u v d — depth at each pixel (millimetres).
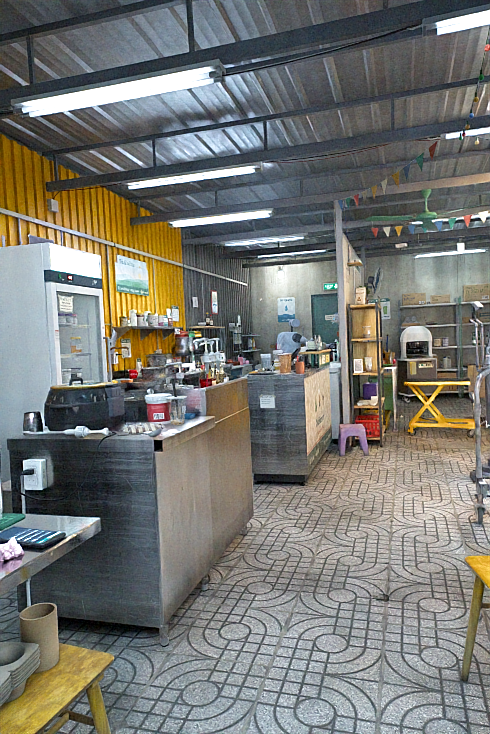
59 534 1192
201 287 8484
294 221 7913
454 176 6045
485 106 4353
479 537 3188
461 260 9992
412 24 2519
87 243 5473
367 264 10472
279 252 9007
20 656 1292
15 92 3109
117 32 3163
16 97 3109
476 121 3843
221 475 2864
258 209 5871
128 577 2170
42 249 3626
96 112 4117
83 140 4689
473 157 5524
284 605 2476
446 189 6616
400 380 9622
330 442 6168
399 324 9937
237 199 6604
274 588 2646
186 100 4019
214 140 4785
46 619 1342
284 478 4467
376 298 10459
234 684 1936
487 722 1711
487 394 4337
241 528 3170
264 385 4431
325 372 5473
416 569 2793
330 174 5666
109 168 5396
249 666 2035
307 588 2631
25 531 1222
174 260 7518
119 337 5883
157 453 2123
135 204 6624
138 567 2155
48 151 4841
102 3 2908
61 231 5038
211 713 1795
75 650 1423
